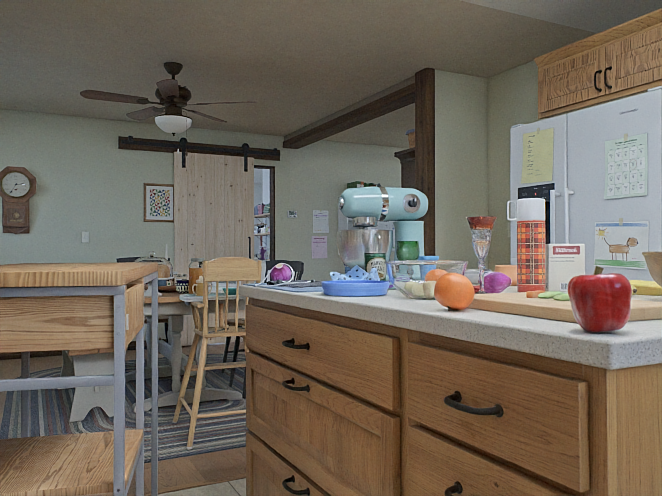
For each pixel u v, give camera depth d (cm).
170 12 345.1
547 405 84.2
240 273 327.8
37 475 146.3
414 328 111.7
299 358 162.0
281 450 173.6
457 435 101.9
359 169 757.2
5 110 575.9
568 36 386.2
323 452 148.9
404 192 209.4
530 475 89.9
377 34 380.1
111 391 368.4
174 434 331.4
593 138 289.9
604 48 311.0
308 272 723.0
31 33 378.7
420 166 453.6
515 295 121.5
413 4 334.8
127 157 627.0
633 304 100.1
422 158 451.3
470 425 98.9
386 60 431.2
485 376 95.6
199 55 419.4
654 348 77.7
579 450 79.4
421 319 109.6
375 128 665.5
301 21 358.4
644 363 76.8
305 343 158.4
